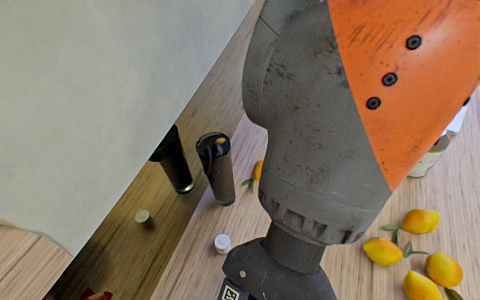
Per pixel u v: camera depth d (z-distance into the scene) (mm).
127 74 275
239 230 592
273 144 234
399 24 175
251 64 228
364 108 184
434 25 172
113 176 285
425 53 173
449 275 477
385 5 180
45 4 199
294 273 253
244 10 518
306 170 209
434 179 627
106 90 255
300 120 204
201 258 564
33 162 211
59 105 219
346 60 183
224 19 448
